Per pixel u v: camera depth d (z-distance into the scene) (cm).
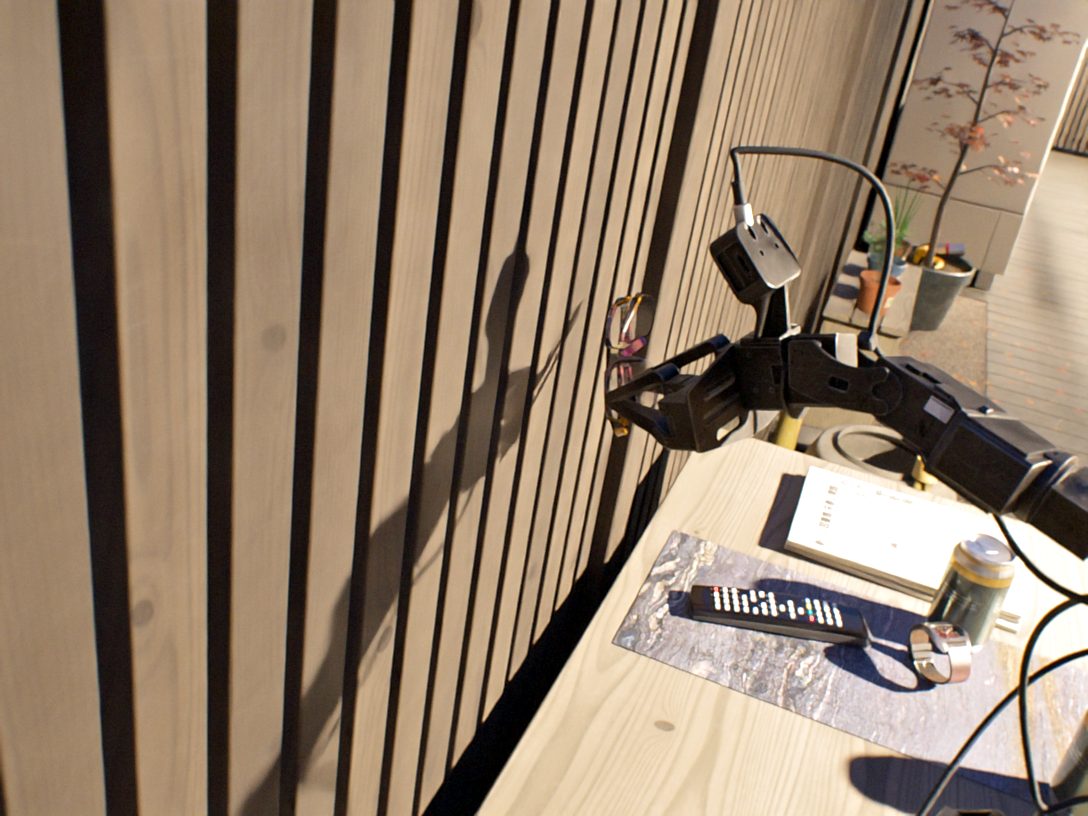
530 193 67.3
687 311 133.5
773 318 66.5
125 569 38.2
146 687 41.4
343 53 41.6
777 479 138.3
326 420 49.3
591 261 84.5
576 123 70.9
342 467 52.4
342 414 50.7
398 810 78.1
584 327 90.2
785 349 66.0
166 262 35.1
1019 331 489.8
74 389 32.7
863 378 61.4
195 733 46.2
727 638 106.4
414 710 74.7
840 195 343.7
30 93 27.9
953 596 107.3
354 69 42.7
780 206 195.4
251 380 42.2
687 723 94.7
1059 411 409.7
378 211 50.3
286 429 46.0
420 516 64.6
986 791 92.7
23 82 27.6
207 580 46.0
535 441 84.1
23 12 27.0
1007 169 446.8
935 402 59.1
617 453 112.1
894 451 298.5
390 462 57.8
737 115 127.5
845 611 110.0
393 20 46.4
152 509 38.4
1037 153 506.9
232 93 36.3
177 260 35.6
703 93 95.0
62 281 31.0
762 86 137.5
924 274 452.0
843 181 338.3
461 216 57.1
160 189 33.8
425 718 79.7
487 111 56.3
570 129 71.2
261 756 53.3
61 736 37.2
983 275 538.7
